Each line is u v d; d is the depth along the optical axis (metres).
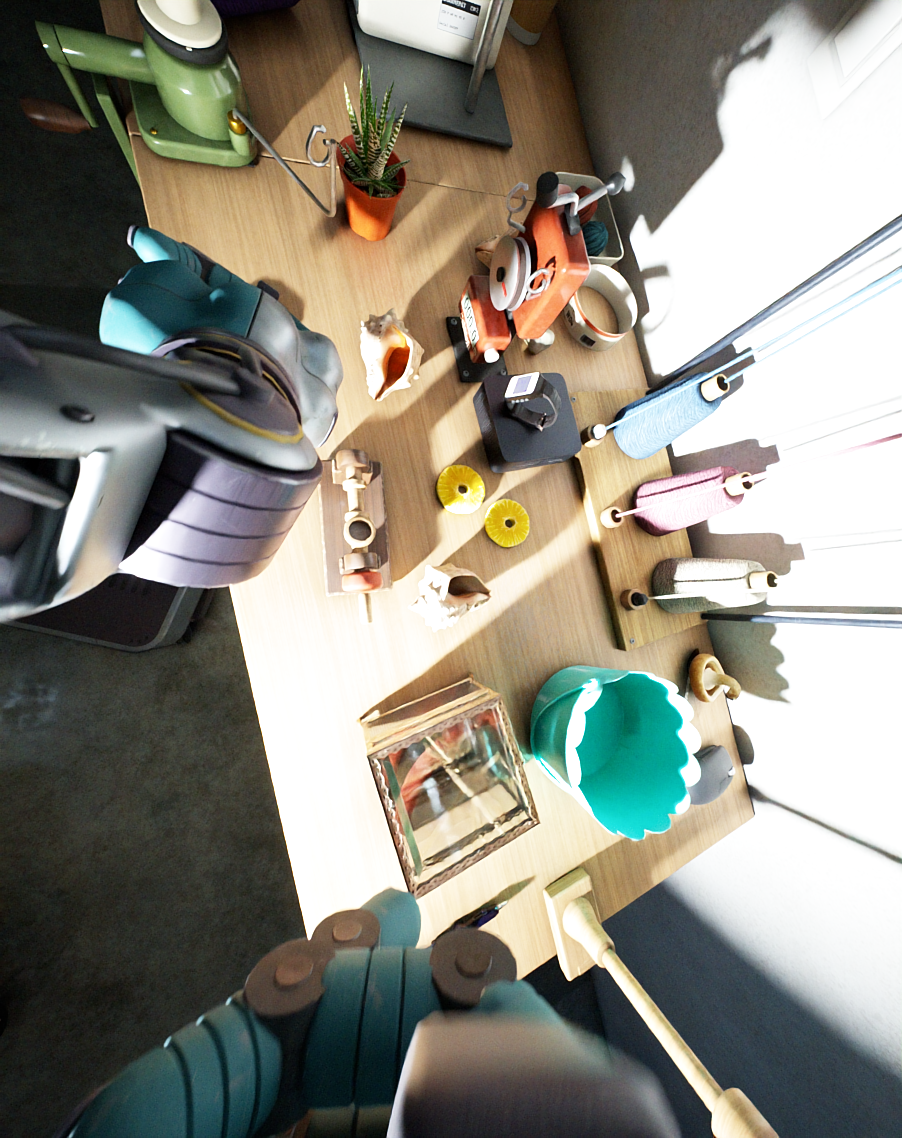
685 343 0.588
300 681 0.427
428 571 0.453
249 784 1.120
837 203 0.404
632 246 0.636
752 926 0.703
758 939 0.697
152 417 0.110
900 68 0.349
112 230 1.141
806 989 0.630
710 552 0.623
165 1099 0.079
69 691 1.003
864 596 0.452
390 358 0.494
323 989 0.103
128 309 0.214
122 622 0.832
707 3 0.472
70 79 0.389
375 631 0.460
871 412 0.414
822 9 0.385
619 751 0.551
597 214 0.644
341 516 0.441
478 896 0.471
